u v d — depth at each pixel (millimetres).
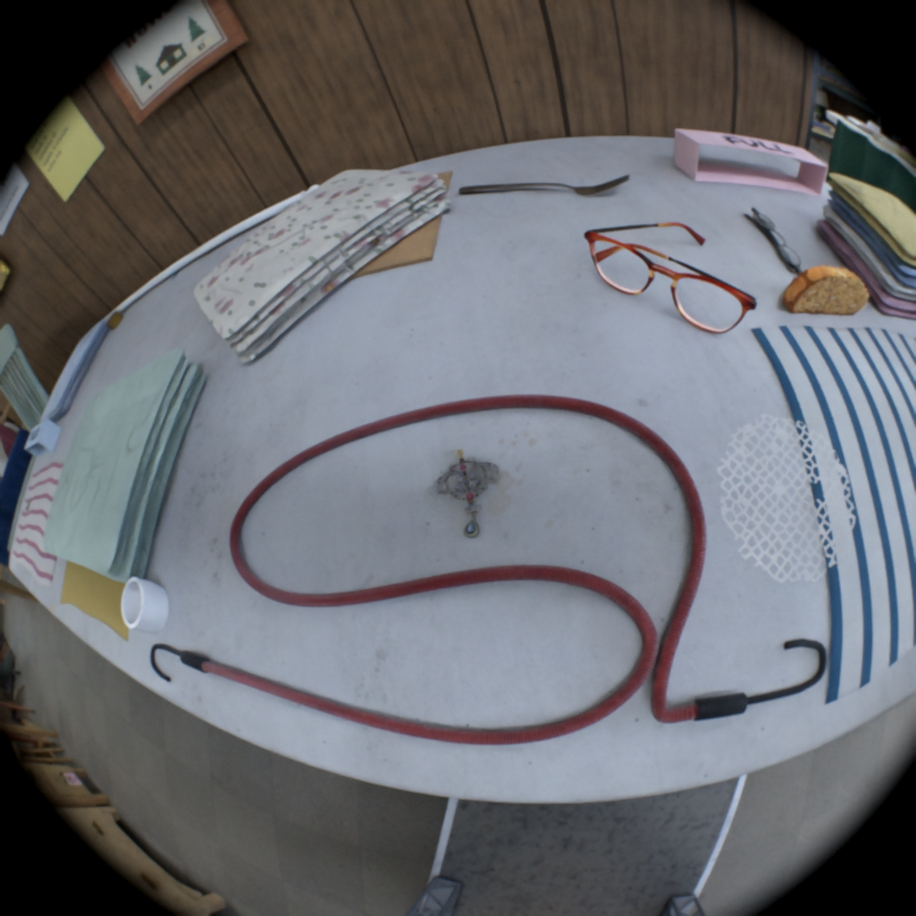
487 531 212
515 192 374
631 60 301
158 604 232
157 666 221
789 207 280
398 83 374
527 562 199
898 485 141
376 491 241
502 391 251
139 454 264
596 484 208
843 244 215
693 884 310
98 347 635
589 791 135
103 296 658
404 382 275
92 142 279
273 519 252
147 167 398
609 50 294
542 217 337
